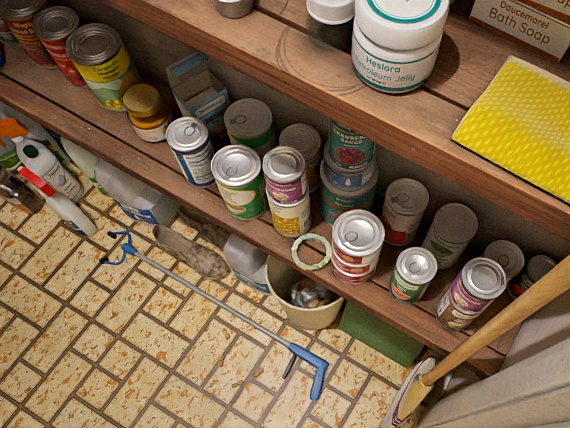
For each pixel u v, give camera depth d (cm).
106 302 136.1
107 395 127.7
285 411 127.5
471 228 74.9
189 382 129.4
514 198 38.5
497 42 41.8
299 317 119.2
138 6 43.8
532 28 40.0
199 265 136.3
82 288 137.3
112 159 90.3
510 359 76.3
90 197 146.9
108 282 138.1
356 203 77.6
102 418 125.8
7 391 127.5
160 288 137.9
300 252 84.8
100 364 130.4
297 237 85.8
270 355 132.3
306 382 130.1
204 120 85.2
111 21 88.1
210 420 126.3
